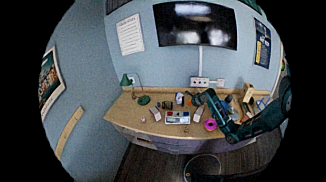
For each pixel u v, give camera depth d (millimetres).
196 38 541
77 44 345
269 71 385
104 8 421
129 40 703
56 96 192
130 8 476
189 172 646
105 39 702
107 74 860
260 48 331
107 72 856
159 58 791
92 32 473
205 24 444
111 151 783
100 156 565
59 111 215
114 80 994
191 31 516
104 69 801
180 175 759
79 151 306
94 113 660
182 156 1041
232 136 245
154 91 1027
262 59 382
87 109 571
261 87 576
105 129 787
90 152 448
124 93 1109
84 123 501
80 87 491
